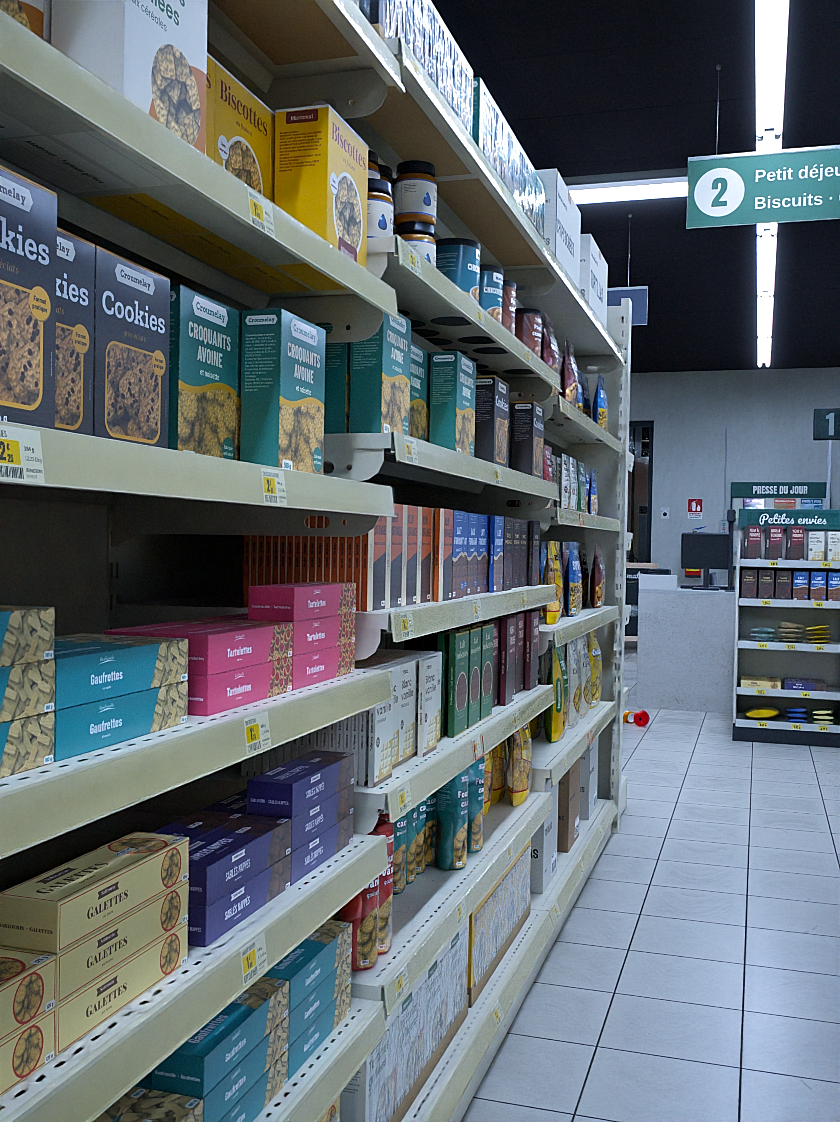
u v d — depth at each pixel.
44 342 0.859
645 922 3.174
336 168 1.429
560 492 3.190
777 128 4.575
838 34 3.977
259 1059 1.266
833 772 5.370
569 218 3.176
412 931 1.820
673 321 9.074
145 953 1.021
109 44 0.960
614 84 4.444
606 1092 2.181
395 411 1.675
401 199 1.845
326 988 1.461
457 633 2.063
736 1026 2.494
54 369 0.872
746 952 2.952
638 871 3.672
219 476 1.066
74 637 1.081
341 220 1.450
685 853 3.898
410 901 1.972
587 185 5.514
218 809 1.380
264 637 1.260
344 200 1.459
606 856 3.843
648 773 5.266
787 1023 2.514
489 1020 2.223
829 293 7.986
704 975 2.788
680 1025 2.494
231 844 1.223
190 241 1.320
